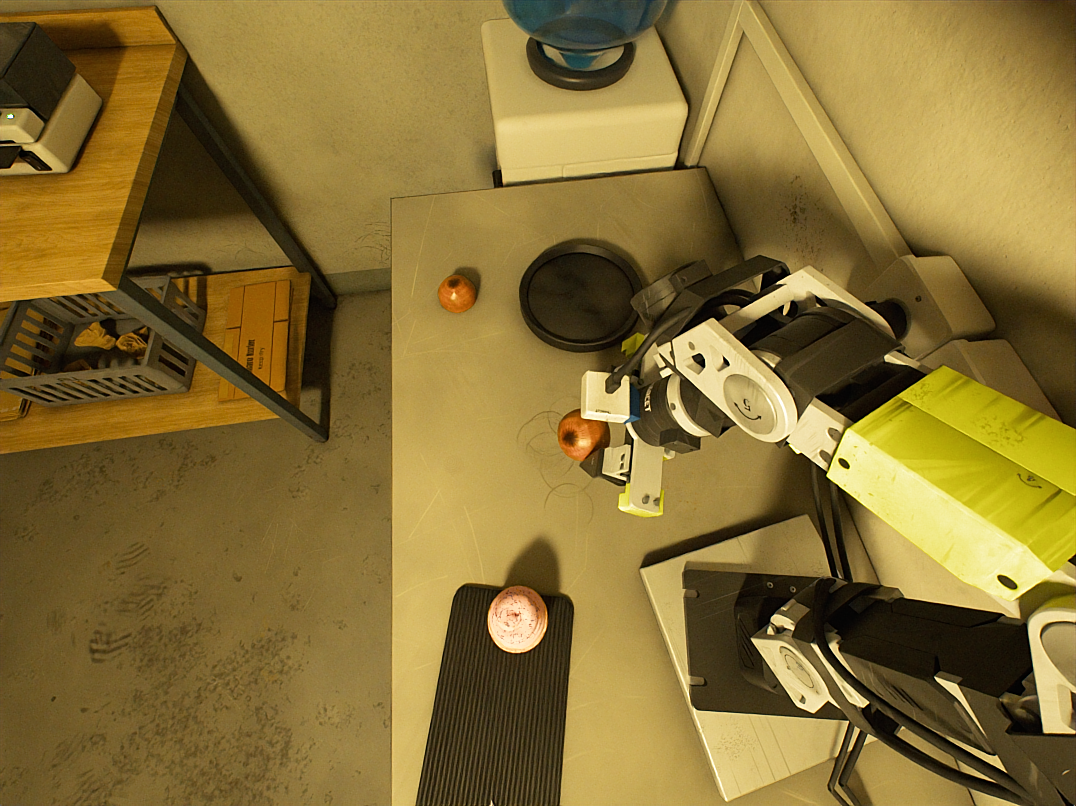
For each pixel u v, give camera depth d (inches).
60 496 56.63
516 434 23.24
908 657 10.34
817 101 20.30
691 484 22.25
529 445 23.00
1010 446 7.31
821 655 12.57
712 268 27.92
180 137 45.76
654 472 15.01
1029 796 8.28
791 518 20.98
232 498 56.70
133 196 31.43
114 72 36.53
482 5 39.54
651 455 15.16
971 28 13.97
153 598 51.92
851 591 13.56
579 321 25.44
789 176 23.15
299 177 51.46
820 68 20.18
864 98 18.08
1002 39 13.20
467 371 24.74
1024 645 8.92
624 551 20.90
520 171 31.86
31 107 30.90
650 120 29.90
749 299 12.40
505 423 23.49
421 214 29.54
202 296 59.09
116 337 56.09
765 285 12.41
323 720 47.26
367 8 38.56
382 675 48.96
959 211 14.97
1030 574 6.38
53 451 59.03
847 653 11.73
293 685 48.52
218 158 45.37
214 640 50.21
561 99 29.67
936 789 17.44
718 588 19.32
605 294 26.24
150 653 49.66
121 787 44.93
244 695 48.12
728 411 10.58
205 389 53.53
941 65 14.98
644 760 17.68
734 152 28.00
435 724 17.96
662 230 29.18
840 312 9.54
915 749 11.27
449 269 27.67
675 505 21.81
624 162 32.47
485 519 21.44
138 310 32.78
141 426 51.52
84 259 28.65
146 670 49.00
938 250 15.84
